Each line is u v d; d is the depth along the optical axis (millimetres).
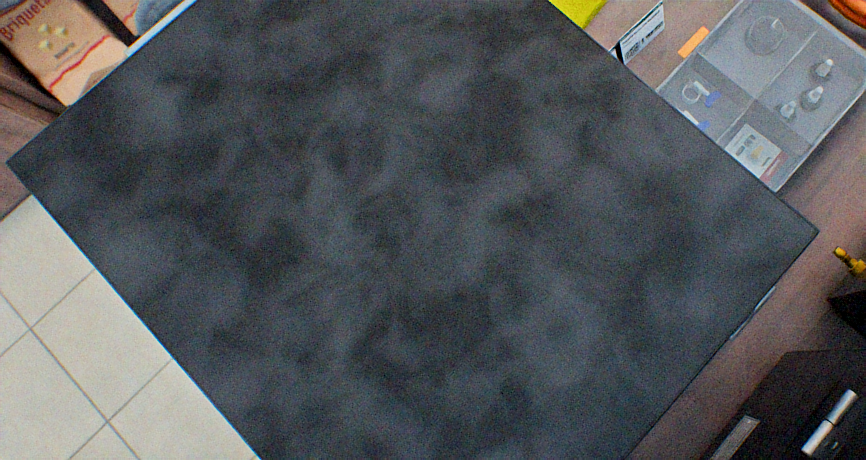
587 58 447
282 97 444
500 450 385
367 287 411
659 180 425
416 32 455
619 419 388
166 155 435
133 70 452
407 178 428
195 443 1736
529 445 386
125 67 452
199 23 460
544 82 443
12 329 1821
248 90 446
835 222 660
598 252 414
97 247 421
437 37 453
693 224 417
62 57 1778
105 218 425
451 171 429
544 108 439
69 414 1761
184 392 1769
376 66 449
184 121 441
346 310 407
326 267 414
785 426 461
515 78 445
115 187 431
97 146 438
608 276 410
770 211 418
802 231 414
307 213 424
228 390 397
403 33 455
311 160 433
